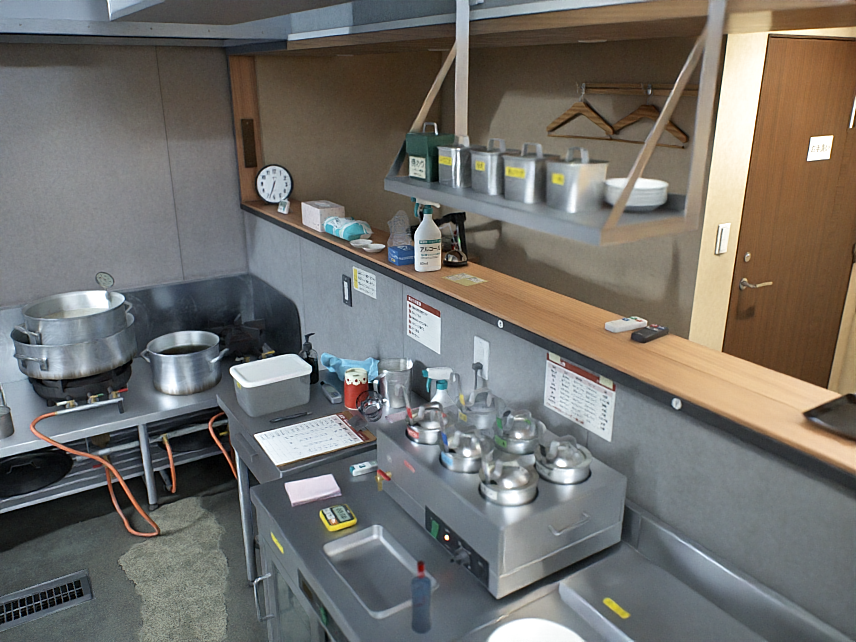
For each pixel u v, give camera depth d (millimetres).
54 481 3144
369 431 2198
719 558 1466
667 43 2783
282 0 1485
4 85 3052
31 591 2685
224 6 1609
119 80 3282
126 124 3350
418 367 2434
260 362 2407
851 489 1192
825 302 3467
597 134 3178
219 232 3733
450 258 2437
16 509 3193
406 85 4009
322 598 1536
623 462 1666
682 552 1528
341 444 2119
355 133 3925
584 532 1572
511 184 1471
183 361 3142
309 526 1740
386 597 1500
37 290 3346
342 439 2149
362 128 3939
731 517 1431
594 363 1668
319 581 1550
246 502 2580
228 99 3567
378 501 1841
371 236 2909
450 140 1747
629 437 1635
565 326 1858
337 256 2842
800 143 2981
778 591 1368
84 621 2535
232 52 3417
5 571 2793
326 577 1562
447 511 1589
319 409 2351
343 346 2954
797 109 2903
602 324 1872
